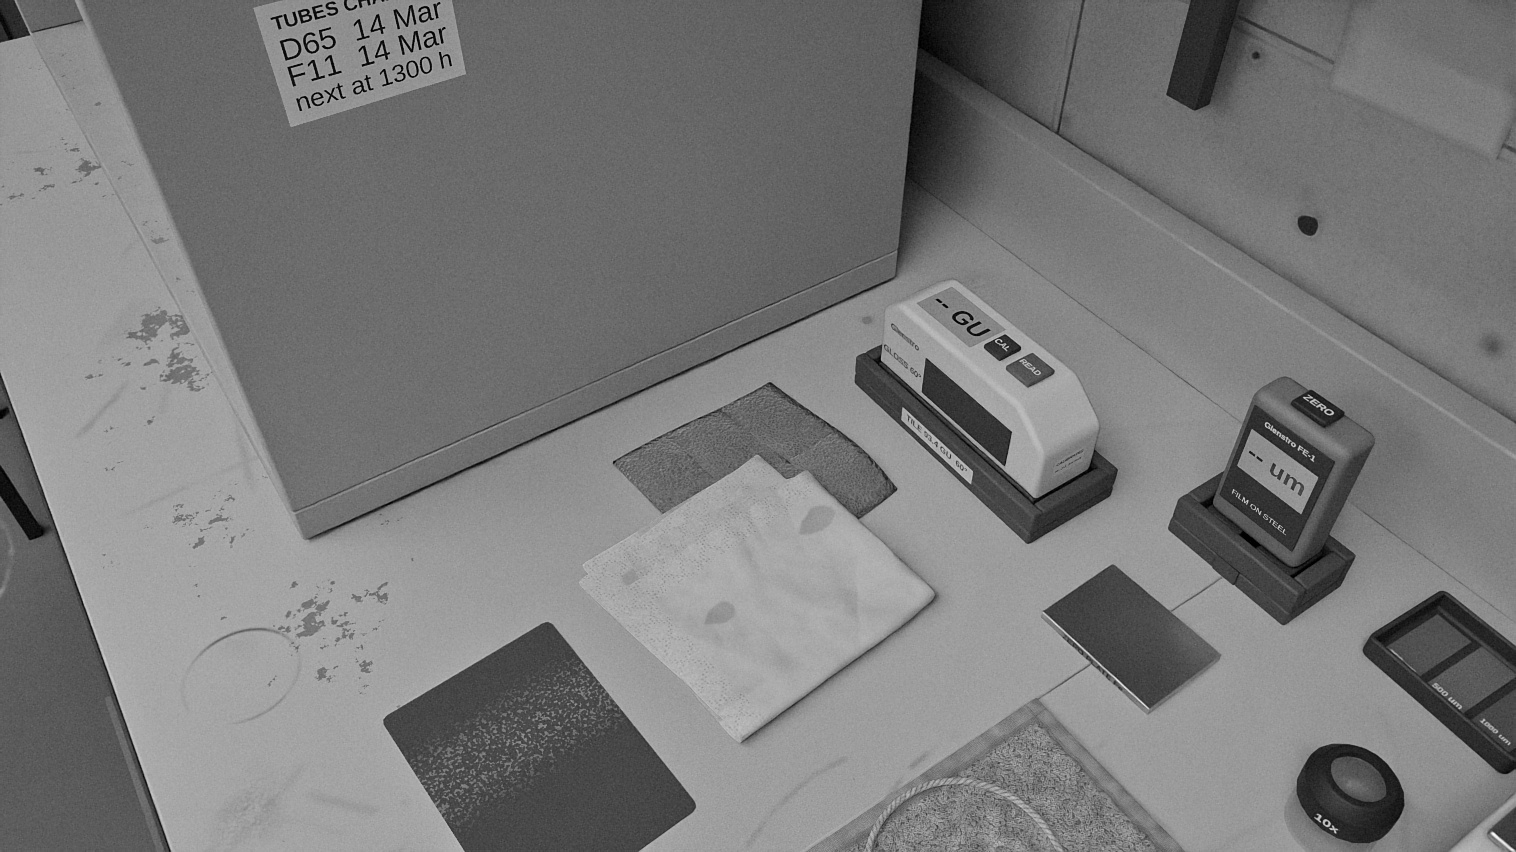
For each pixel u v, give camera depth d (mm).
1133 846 610
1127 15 828
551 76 655
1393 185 715
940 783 631
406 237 662
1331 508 671
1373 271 748
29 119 1097
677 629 702
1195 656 688
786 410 833
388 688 680
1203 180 830
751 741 656
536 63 645
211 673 687
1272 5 734
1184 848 615
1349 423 653
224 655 695
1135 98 851
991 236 973
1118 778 641
